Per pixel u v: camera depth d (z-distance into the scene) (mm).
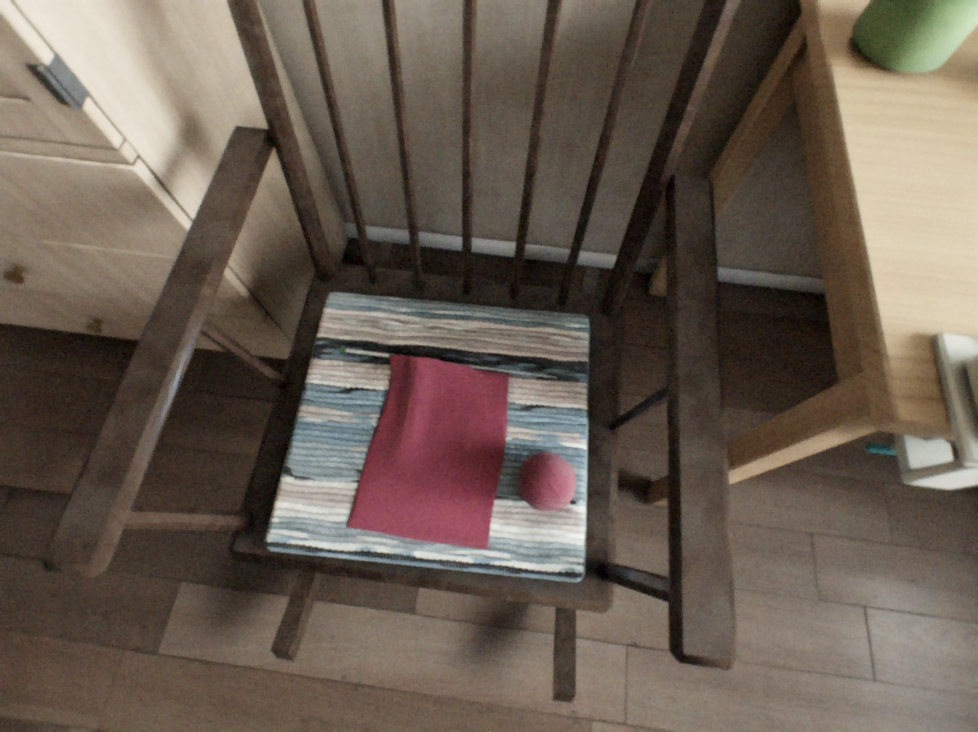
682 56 797
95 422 1149
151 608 1004
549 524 633
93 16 518
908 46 528
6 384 1182
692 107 526
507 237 1278
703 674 975
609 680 968
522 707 949
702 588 429
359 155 1084
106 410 1161
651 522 1083
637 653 987
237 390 1185
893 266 463
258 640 985
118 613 1000
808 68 675
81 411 1159
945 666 986
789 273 1263
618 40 787
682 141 557
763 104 775
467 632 996
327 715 939
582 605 630
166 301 528
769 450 628
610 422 717
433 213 1229
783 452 615
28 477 1099
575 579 613
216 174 595
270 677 962
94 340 1229
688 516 451
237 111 785
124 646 978
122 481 456
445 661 976
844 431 522
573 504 643
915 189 499
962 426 394
